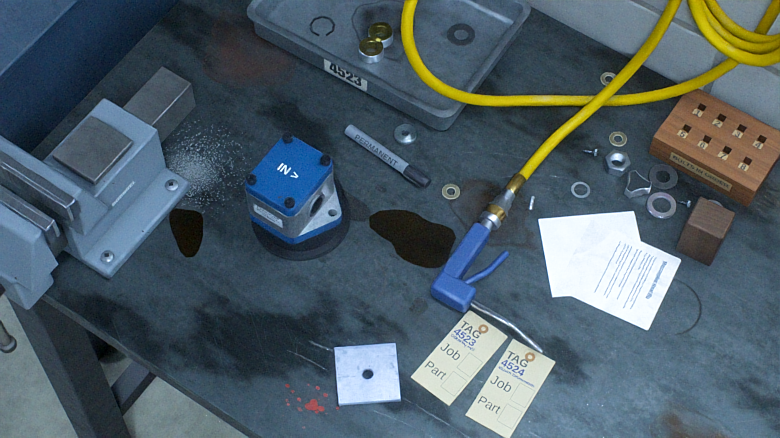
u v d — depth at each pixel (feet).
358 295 5.852
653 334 5.772
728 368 5.698
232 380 5.655
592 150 6.194
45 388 8.806
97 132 5.788
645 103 6.351
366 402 5.593
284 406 5.601
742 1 5.831
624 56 6.483
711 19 5.668
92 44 6.815
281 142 5.700
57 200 5.315
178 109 6.051
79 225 5.533
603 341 5.755
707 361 5.713
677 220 6.045
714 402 5.623
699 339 5.762
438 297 5.813
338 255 5.946
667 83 6.408
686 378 5.675
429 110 6.125
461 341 5.742
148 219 5.960
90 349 7.186
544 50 6.496
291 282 5.880
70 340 6.929
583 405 5.613
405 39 5.766
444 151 6.213
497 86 6.392
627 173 6.163
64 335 6.842
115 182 5.754
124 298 5.837
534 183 6.133
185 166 6.164
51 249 5.723
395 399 5.592
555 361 5.708
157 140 5.883
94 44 6.831
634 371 5.689
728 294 5.867
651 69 6.531
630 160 6.197
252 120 6.288
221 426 8.688
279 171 5.630
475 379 5.666
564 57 6.477
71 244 5.778
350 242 5.978
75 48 6.703
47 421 8.695
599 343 5.750
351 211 6.052
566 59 6.471
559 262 5.929
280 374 5.670
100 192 5.690
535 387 5.642
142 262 5.922
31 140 6.792
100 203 5.559
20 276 5.439
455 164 6.179
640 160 6.197
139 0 6.980
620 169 6.107
